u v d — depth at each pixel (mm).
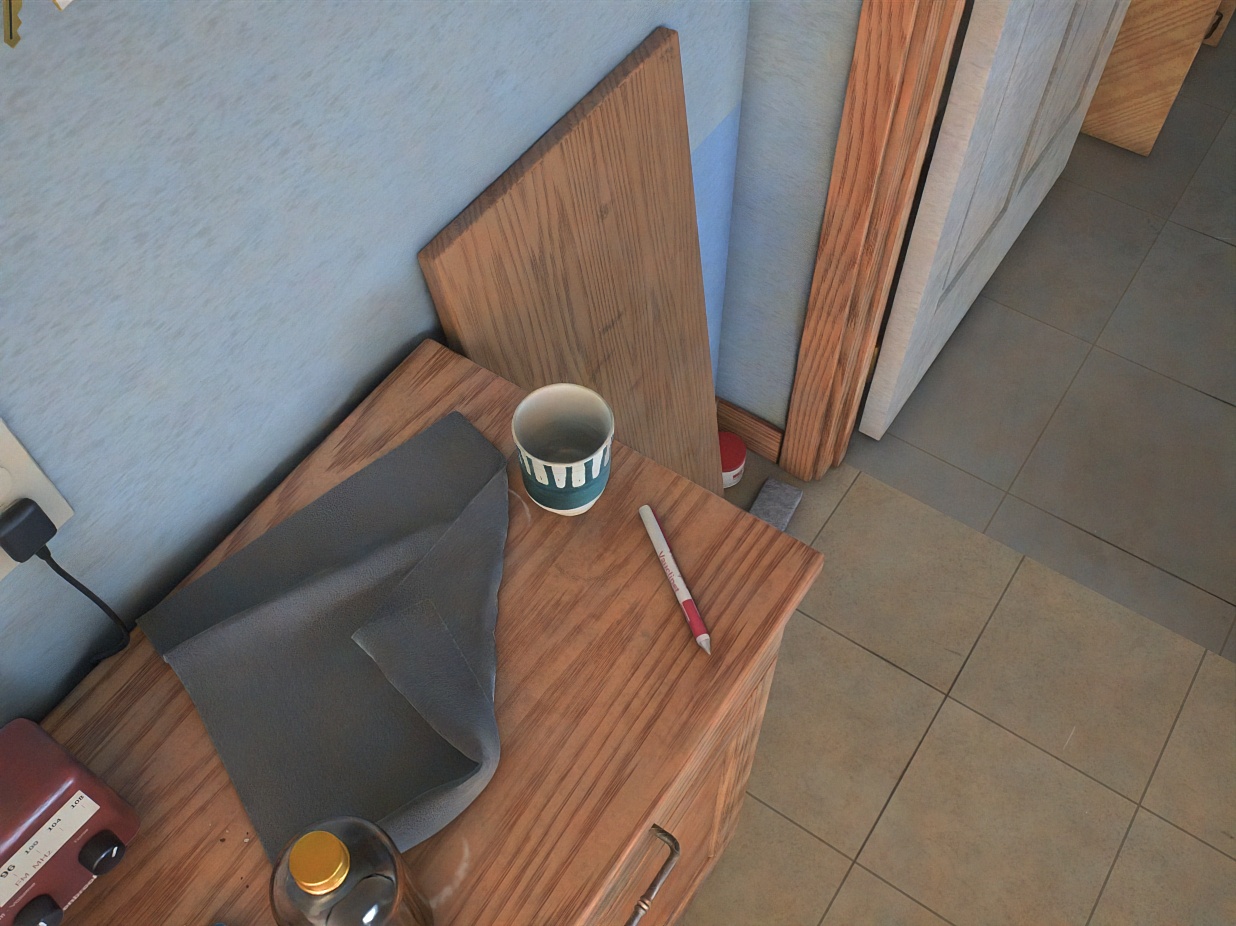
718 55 1360
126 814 782
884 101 1334
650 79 1182
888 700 1769
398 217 976
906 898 1603
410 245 1010
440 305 1062
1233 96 2553
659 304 1387
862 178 1435
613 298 1290
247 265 846
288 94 800
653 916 1295
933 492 1981
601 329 1295
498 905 783
